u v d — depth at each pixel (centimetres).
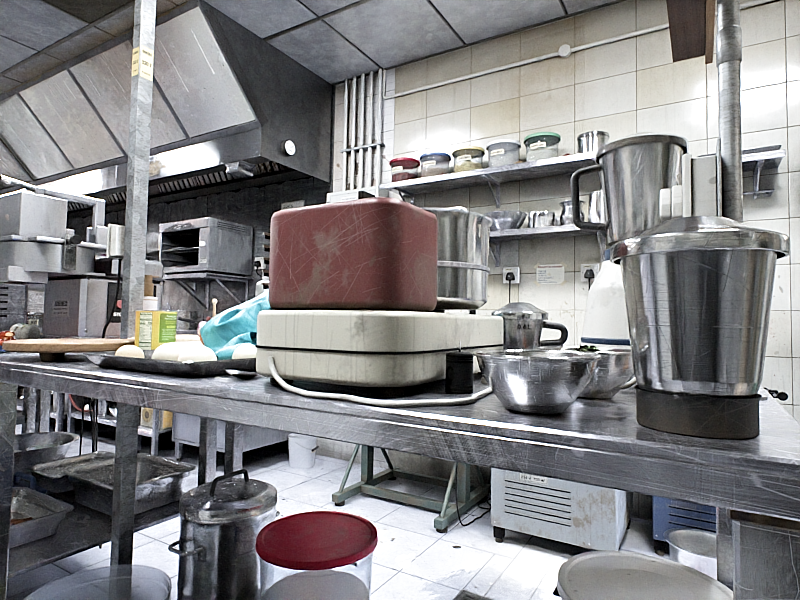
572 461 40.3
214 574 122.1
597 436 39.5
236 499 127.3
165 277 373.6
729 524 85.6
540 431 41.7
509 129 286.6
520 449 42.5
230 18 278.3
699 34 78.0
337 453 338.2
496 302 285.4
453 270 75.2
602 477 39.1
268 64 302.6
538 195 275.9
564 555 202.4
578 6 263.5
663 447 37.0
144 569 185.3
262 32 292.3
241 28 284.9
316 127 340.0
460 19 276.5
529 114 280.9
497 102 291.2
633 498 244.1
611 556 93.8
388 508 250.0
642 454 37.7
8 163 443.3
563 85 271.9
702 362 39.0
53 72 339.7
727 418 38.8
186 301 429.2
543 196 274.5
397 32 290.0
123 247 131.7
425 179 282.5
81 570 183.8
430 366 61.1
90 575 180.4
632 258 43.0
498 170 260.2
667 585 83.5
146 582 176.3
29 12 276.6
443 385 69.1
